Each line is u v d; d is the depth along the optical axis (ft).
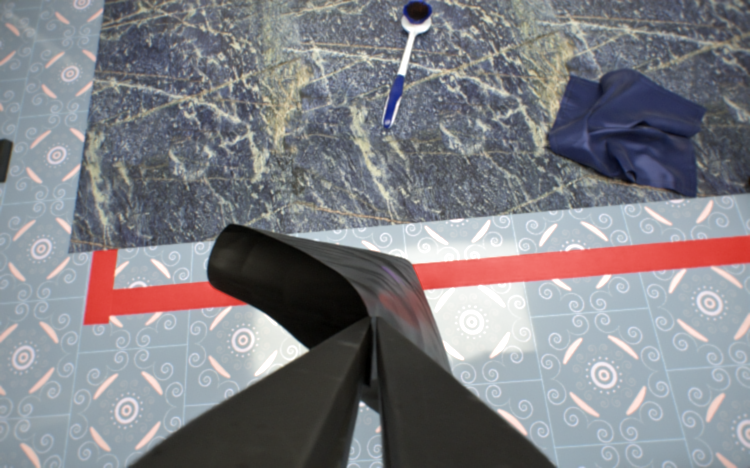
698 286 1.204
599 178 1.314
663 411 1.115
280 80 1.496
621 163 1.241
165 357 1.237
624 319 1.190
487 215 1.301
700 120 1.345
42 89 1.554
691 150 1.313
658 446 1.092
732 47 1.424
